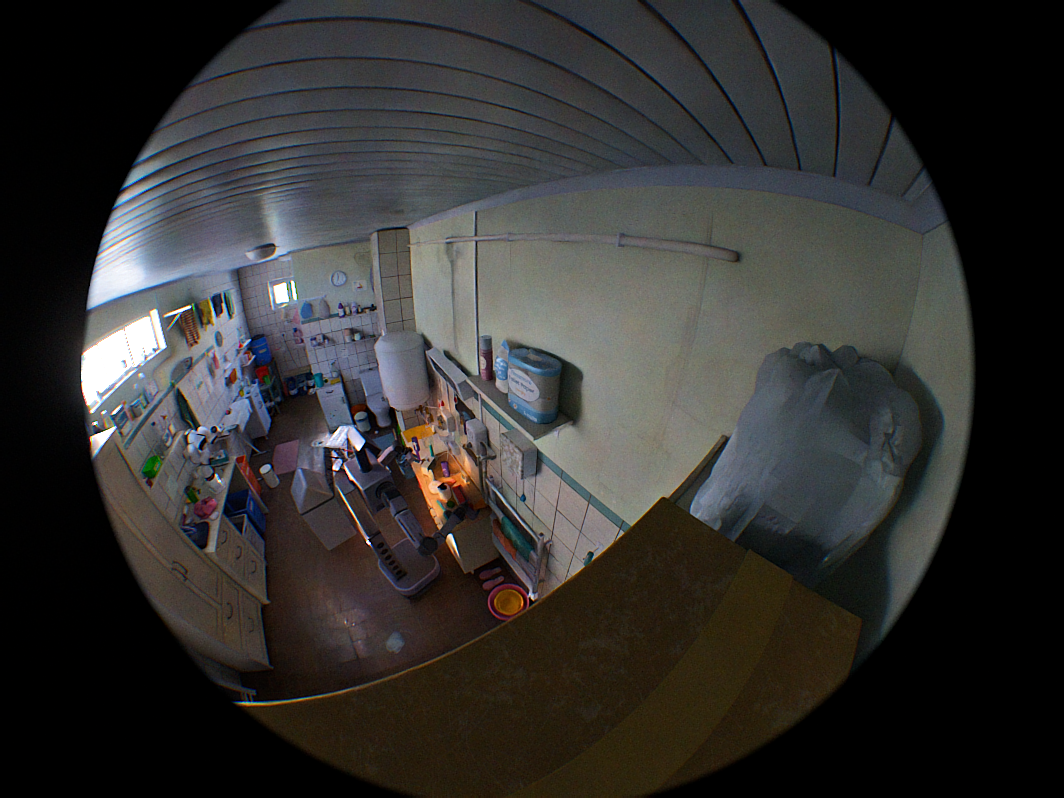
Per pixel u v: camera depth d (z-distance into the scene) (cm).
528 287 95.6
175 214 22.7
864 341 24.3
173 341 137.9
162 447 94.8
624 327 67.5
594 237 64.3
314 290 307.6
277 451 304.6
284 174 33.9
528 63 16.7
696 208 44.1
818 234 26.9
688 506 36.3
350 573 182.5
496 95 23.4
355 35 8.5
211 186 22.7
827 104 7.7
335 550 199.8
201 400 184.3
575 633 11.2
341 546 205.8
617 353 71.3
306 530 210.0
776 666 5.8
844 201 20.4
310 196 55.8
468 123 31.3
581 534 103.8
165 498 83.0
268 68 7.3
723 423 50.6
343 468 295.5
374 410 362.8
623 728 5.5
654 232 53.6
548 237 77.5
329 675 91.1
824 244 26.6
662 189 48.5
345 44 9.2
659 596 12.8
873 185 13.6
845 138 10.2
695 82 14.9
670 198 47.8
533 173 61.9
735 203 37.5
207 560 82.3
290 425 364.1
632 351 67.3
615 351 71.7
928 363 10.3
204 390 194.7
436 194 85.9
